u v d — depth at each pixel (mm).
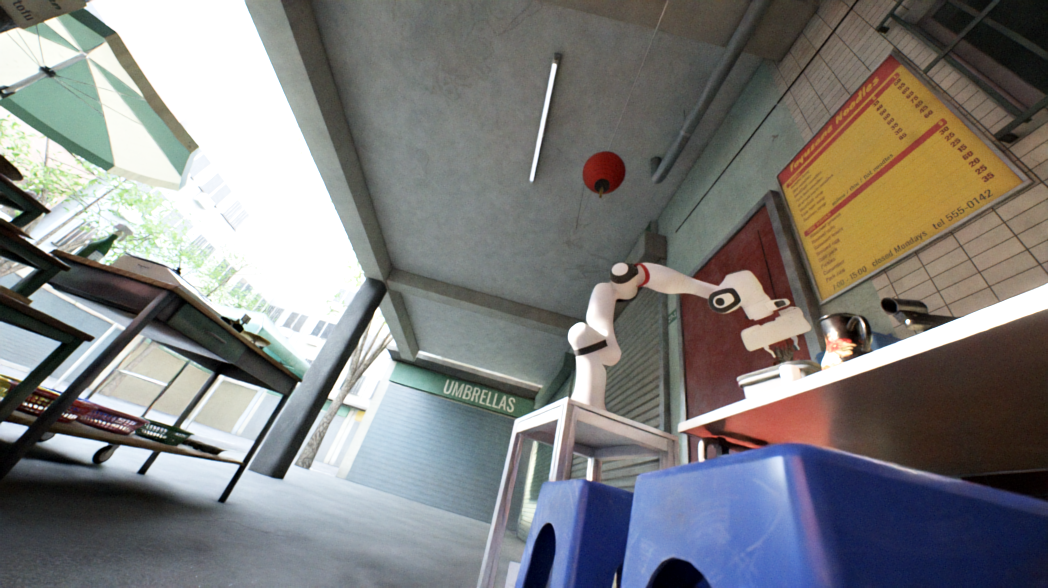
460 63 2796
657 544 313
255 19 2566
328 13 2713
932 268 984
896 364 493
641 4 2008
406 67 2930
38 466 1378
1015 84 923
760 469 218
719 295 1208
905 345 473
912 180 1102
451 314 6709
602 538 519
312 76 2910
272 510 2103
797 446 202
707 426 899
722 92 2506
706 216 2517
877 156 1253
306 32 2716
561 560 521
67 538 863
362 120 3489
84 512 1074
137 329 1209
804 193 1582
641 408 2679
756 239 1796
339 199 4118
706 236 2435
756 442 912
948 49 1051
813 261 1428
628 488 2541
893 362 485
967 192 938
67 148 2892
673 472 329
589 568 491
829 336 673
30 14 1307
